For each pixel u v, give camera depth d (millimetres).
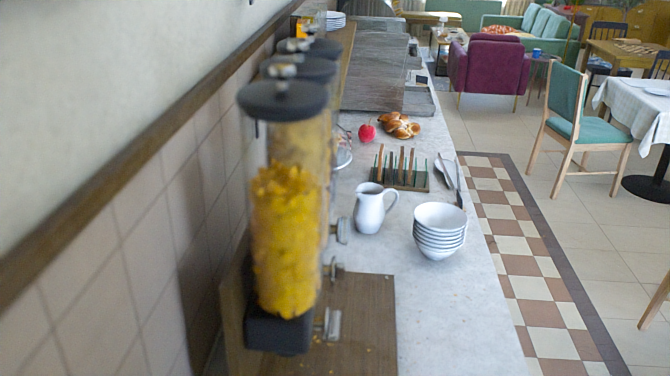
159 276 742
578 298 2582
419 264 1333
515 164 4047
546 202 3494
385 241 1426
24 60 436
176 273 812
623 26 5355
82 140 538
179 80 809
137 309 672
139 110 672
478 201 3480
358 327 1090
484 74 4939
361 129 2035
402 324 1130
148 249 697
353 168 1845
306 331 798
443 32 6415
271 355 1012
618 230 3189
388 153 1975
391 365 997
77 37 515
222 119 1021
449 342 1084
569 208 3427
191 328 903
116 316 612
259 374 968
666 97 3311
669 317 2463
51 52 474
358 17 2528
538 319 2435
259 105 603
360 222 1430
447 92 5756
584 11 7900
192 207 871
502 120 4973
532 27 6686
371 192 1466
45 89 469
